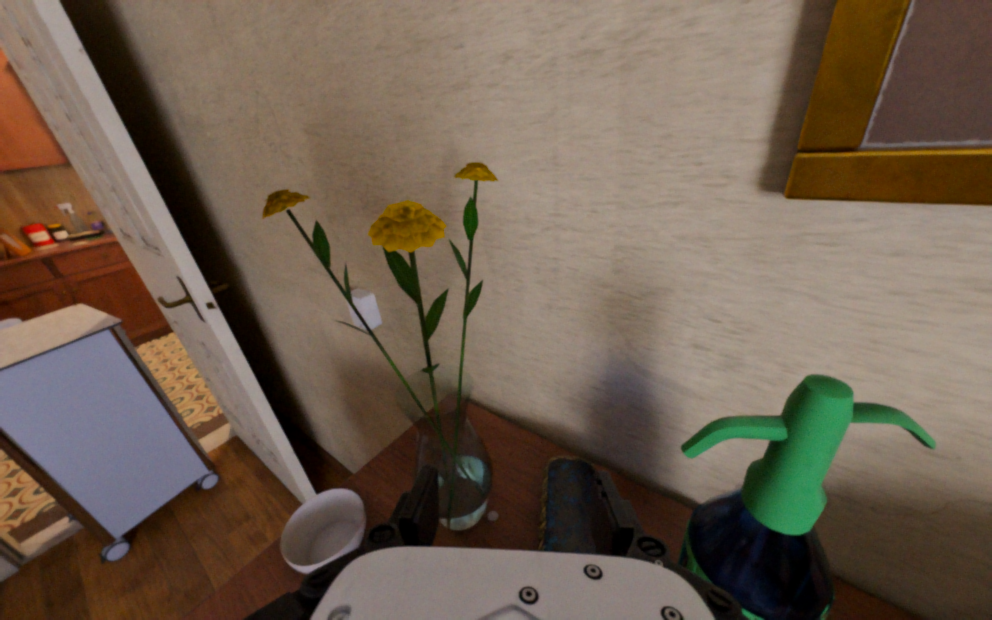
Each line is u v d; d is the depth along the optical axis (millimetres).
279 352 1456
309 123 660
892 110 243
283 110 693
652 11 302
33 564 1467
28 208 2751
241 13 641
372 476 576
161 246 992
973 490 311
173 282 1123
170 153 1203
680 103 317
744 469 433
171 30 825
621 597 91
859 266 293
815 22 252
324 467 1749
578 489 481
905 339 295
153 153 1318
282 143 747
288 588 444
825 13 247
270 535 1475
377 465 593
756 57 276
